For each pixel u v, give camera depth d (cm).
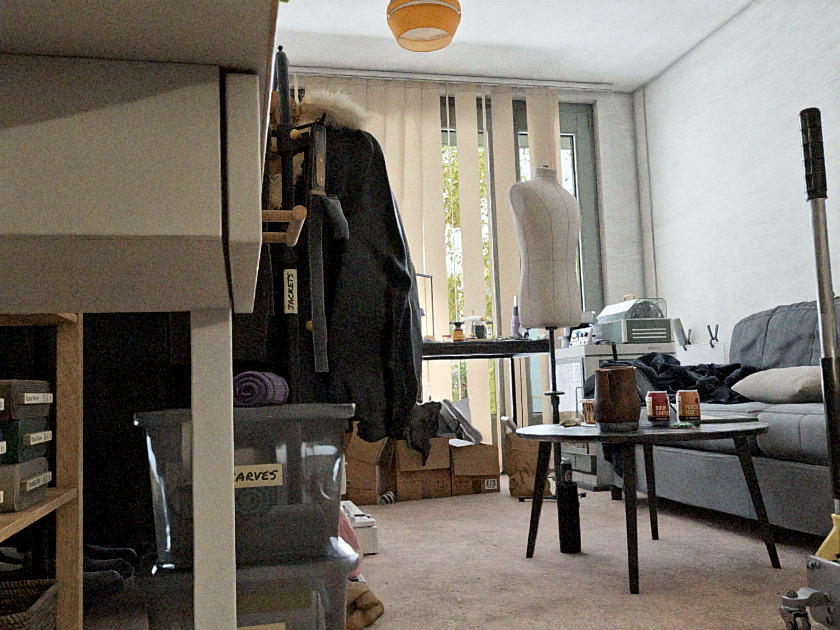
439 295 453.6
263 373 135.2
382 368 175.2
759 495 218.3
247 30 39.9
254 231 43.6
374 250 174.2
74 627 139.8
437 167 460.3
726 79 412.7
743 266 401.4
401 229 192.9
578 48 436.9
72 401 143.4
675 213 463.1
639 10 394.8
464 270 460.2
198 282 59.8
